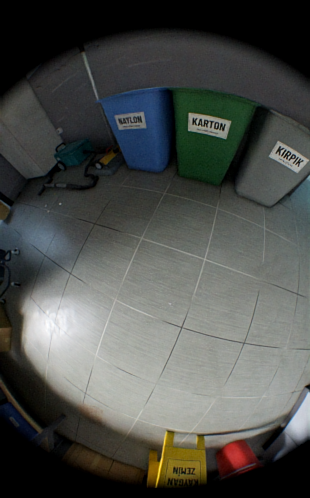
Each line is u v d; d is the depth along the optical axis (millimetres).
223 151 476
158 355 473
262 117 247
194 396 388
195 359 458
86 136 821
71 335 503
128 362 464
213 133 401
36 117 371
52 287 587
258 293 528
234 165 786
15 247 717
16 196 1005
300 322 443
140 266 602
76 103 432
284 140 251
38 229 739
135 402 383
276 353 413
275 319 476
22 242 721
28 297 569
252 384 372
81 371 436
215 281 563
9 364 360
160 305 544
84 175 844
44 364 425
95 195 774
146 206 707
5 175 676
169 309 537
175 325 514
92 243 655
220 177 655
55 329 510
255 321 488
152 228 660
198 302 539
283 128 207
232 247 607
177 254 611
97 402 369
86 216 720
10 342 438
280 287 524
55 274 611
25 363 402
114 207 722
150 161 709
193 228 648
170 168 812
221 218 661
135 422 326
